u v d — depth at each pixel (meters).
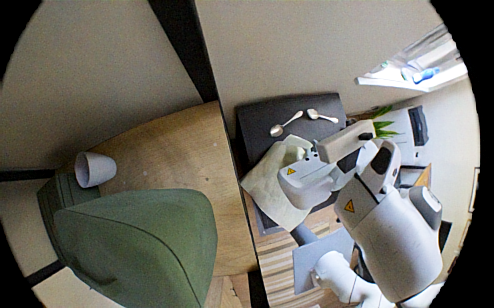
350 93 0.477
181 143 0.294
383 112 0.656
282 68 0.252
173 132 0.295
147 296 0.079
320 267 0.396
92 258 0.078
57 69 0.054
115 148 0.293
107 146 0.293
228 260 0.284
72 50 0.054
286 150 0.384
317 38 0.158
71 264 0.059
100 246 0.080
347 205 0.127
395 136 0.868
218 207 0.289
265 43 0.171
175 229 0.125
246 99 0.392
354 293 0.194
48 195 0.137
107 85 0.145
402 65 0.301
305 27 0.136
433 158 0.481
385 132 0.580
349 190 0.131
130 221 0.105
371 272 0.067
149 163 0.292
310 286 0.423
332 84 0.364
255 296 0.200
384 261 0.056
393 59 0.282
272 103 0.398
